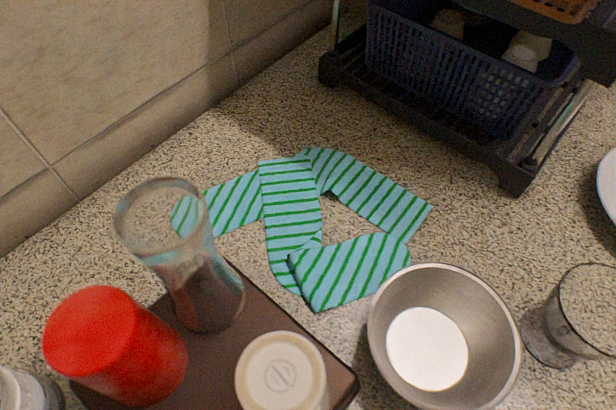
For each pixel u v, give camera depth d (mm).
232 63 614
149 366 300
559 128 447
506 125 553
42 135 438
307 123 612
